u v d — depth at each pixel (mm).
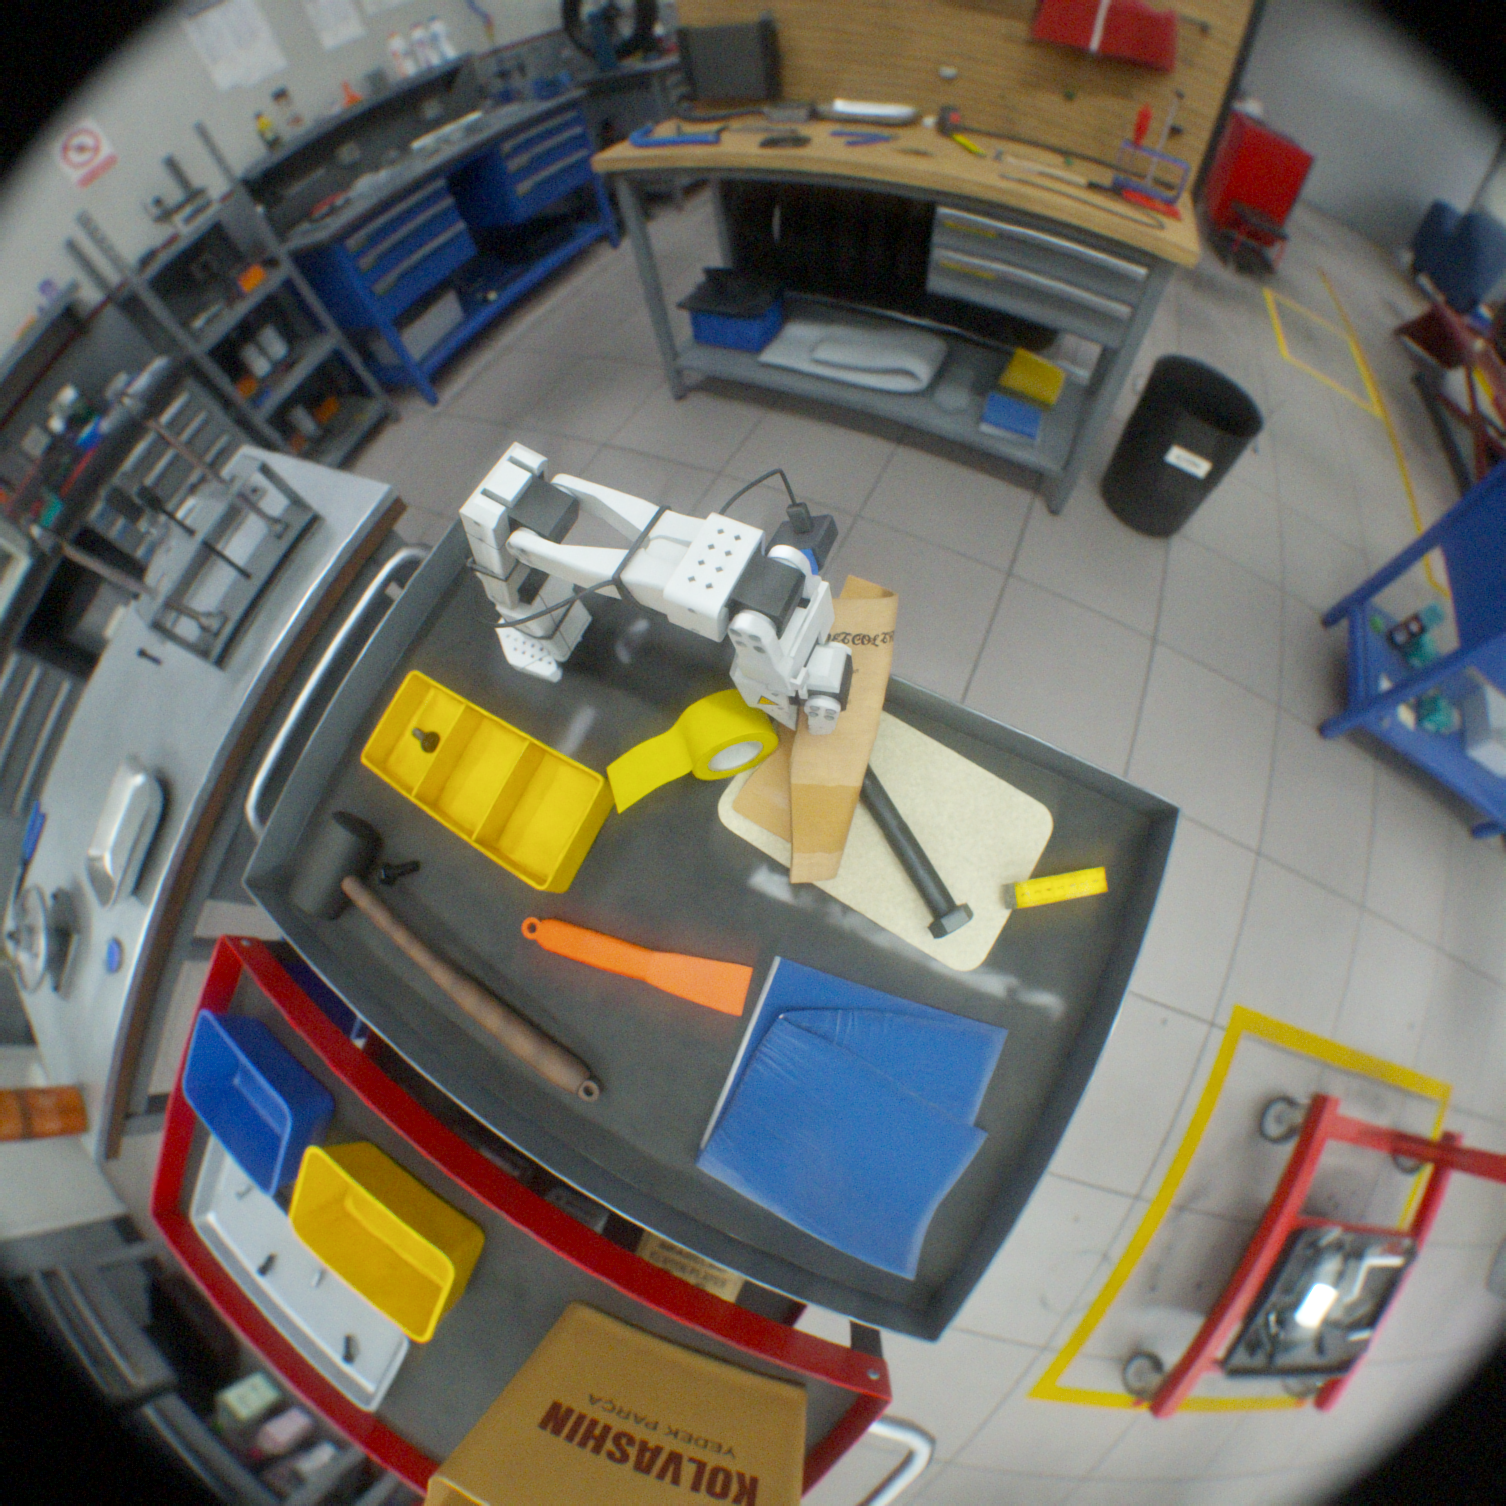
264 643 448
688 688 481
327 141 1108
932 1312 285
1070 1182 923
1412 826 1065
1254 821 1146
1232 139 1669
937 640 1375
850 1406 262
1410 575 1340
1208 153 707
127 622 510
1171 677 1292
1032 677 1323
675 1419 210
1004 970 385
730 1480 164
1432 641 996
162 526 474
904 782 437
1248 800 1165
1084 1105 983
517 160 1488
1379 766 1140
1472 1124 695
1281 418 1622
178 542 375
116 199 573
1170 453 1138
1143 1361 673
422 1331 249
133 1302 560
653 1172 351
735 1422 219
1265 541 1418
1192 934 1079
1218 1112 923
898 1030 372
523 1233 333
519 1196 334
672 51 1823
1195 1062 977
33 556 728
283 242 1185
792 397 1719
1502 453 1181
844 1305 280
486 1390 268
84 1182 785
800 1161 326
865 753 408
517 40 1371
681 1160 354
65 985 326
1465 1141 683
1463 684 1017
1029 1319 803
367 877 445
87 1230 634
